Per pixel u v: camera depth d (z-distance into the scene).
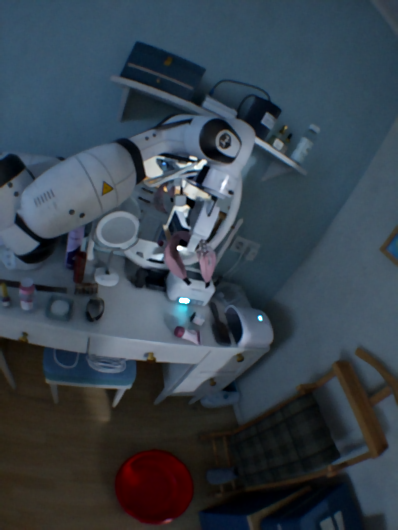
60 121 0.556
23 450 0.696
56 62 0.412
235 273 1.182
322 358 0.966
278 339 1.267
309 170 0.848
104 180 0.281
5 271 0.607
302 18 0.386
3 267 0.613
